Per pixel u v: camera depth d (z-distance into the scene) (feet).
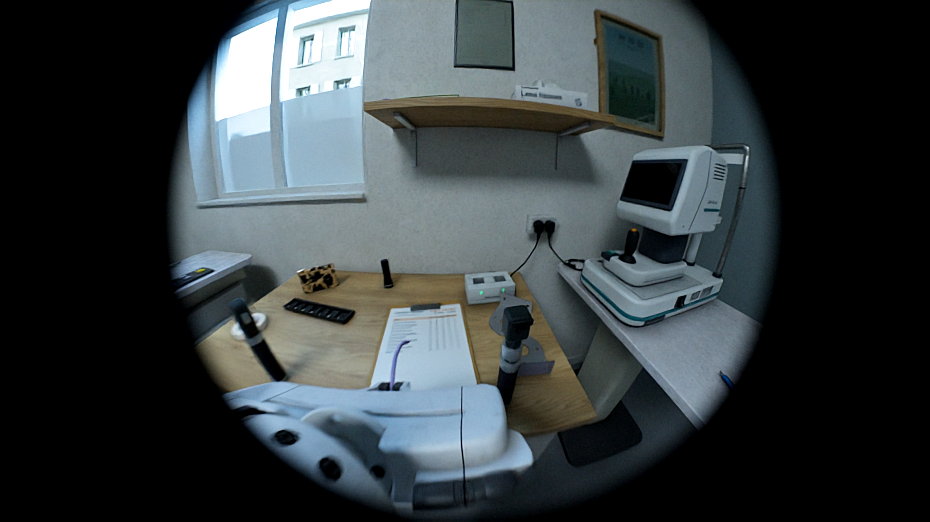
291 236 2.174
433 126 1.959
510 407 0.835
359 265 2.342
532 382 0.983
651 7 1.634
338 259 2.302
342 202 2.124
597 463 1.428
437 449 0.192
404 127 1.934
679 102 2.034
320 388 0.340
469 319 1.587
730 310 1.056
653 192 1.233
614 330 1.240
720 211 2.161
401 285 2.073
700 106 2.054
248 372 0.731
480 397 0.341
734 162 1.044
